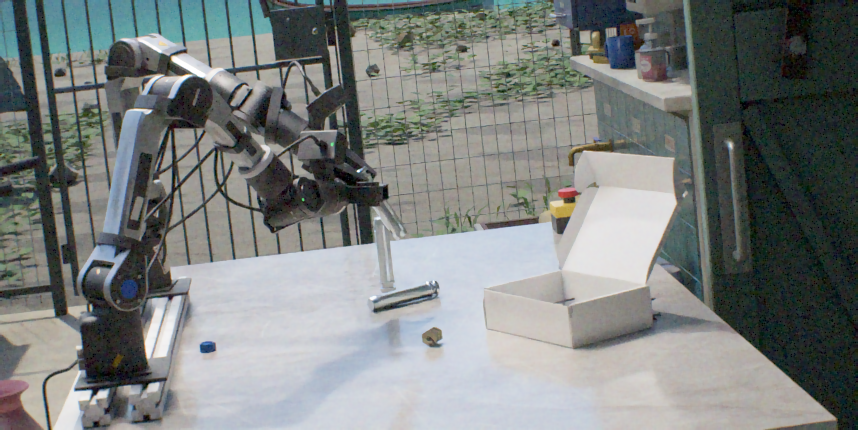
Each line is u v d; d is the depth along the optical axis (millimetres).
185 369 2708
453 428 2246
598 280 2750
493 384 2436
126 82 3051
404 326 2842
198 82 2534
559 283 2829
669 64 5198
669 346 2536
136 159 2501
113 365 2498
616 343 2587
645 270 2670
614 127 5804
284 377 2596
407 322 2868
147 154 2512
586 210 2846
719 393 2272
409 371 2555
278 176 2651
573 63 6080
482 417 2282
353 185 2906
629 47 5522
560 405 2298
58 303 7266
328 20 7229
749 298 2874
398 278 3229
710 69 2817
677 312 2737
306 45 7205
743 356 2438
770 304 2895
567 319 2582
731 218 2852
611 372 2431
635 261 2698
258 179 2642
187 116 2524
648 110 5197
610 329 2616
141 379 2476
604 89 5908
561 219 3488
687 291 2873
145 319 3088
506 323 2717
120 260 2477
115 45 3015
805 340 2906
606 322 2610
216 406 2473
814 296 2896
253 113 2917
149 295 3071
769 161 2848
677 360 2456
